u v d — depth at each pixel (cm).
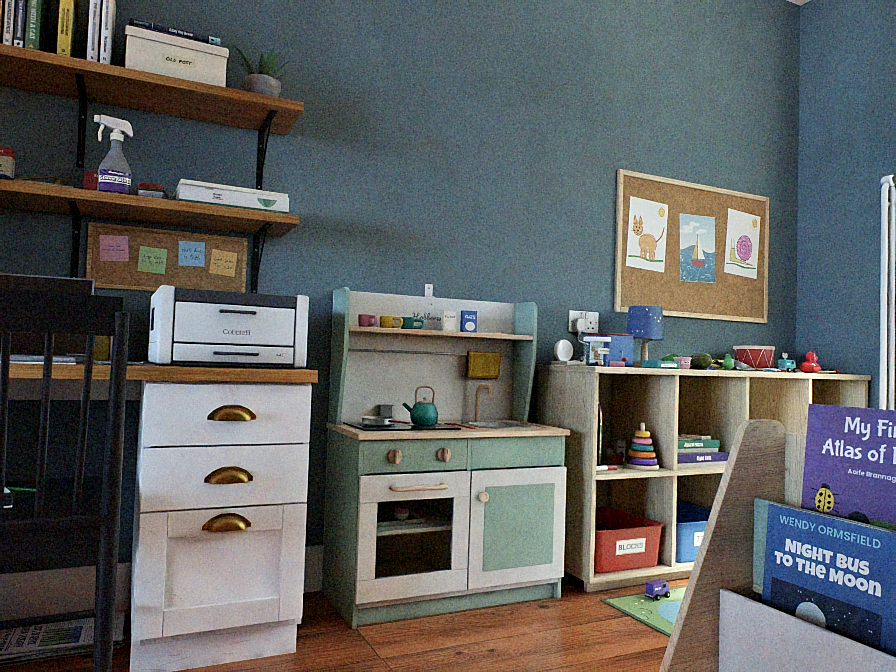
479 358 242.3
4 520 123.6
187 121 209.1
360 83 233.9
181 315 162.6
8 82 185.2
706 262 300.9
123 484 199.2
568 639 189.4
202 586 160.6
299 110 199.2
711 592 99.6
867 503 93.2
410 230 240.8
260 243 217.9
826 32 320.8
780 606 96.5
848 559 88.6
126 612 197.0
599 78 279.1
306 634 186.9
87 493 148.9
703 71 304.8
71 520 127.7
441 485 198.6
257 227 205.1
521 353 249.0
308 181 225.2
